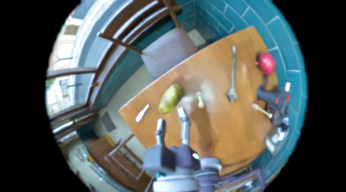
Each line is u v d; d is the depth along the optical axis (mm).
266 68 145
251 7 84
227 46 215
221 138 272
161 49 550
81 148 1024
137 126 348
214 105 259
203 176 208
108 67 582
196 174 241
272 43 115
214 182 164
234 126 253
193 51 508
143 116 327
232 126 255
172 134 312
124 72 924
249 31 173
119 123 1455
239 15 188
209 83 251
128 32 483
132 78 1170
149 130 335
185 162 54
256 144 233
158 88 290
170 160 55
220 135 271
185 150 67
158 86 289
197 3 368
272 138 152
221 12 279
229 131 260
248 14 133
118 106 1357
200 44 892
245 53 202
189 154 62
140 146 1440
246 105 231
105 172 695
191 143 303
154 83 290
